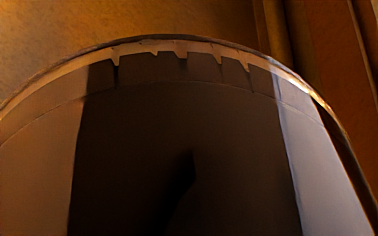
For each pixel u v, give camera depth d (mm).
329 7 670
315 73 691
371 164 554
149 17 722
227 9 799
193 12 764
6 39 609
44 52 622
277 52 713
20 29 624
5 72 587
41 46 625
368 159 558
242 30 790
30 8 645
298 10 752
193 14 762
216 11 786
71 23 660
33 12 644
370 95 582
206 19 768
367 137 568
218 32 765
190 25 748
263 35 790
